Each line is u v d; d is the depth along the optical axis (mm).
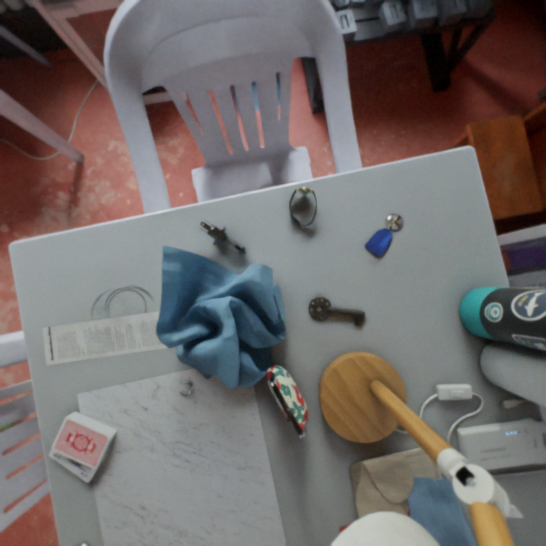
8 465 530
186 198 1174
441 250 441
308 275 438
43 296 436
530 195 965
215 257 439
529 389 347
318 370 431
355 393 405
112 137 1186
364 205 444
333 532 419
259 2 442
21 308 435
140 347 432
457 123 1193
